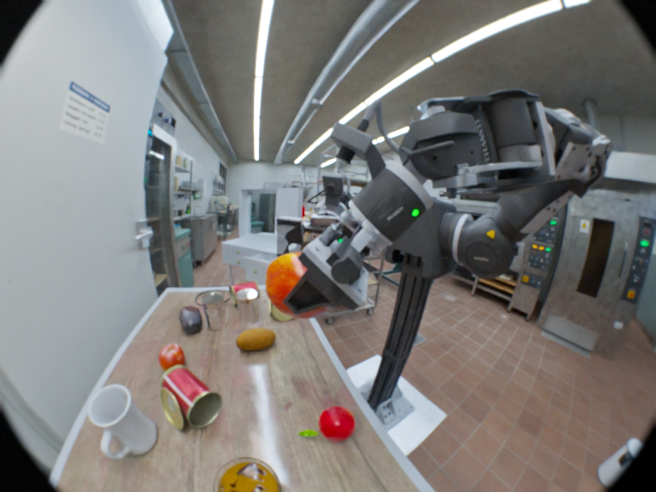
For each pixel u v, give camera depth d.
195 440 0.163
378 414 0.467
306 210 9.690
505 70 1.133
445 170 0.122
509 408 0.589
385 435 0.234
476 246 0.244
